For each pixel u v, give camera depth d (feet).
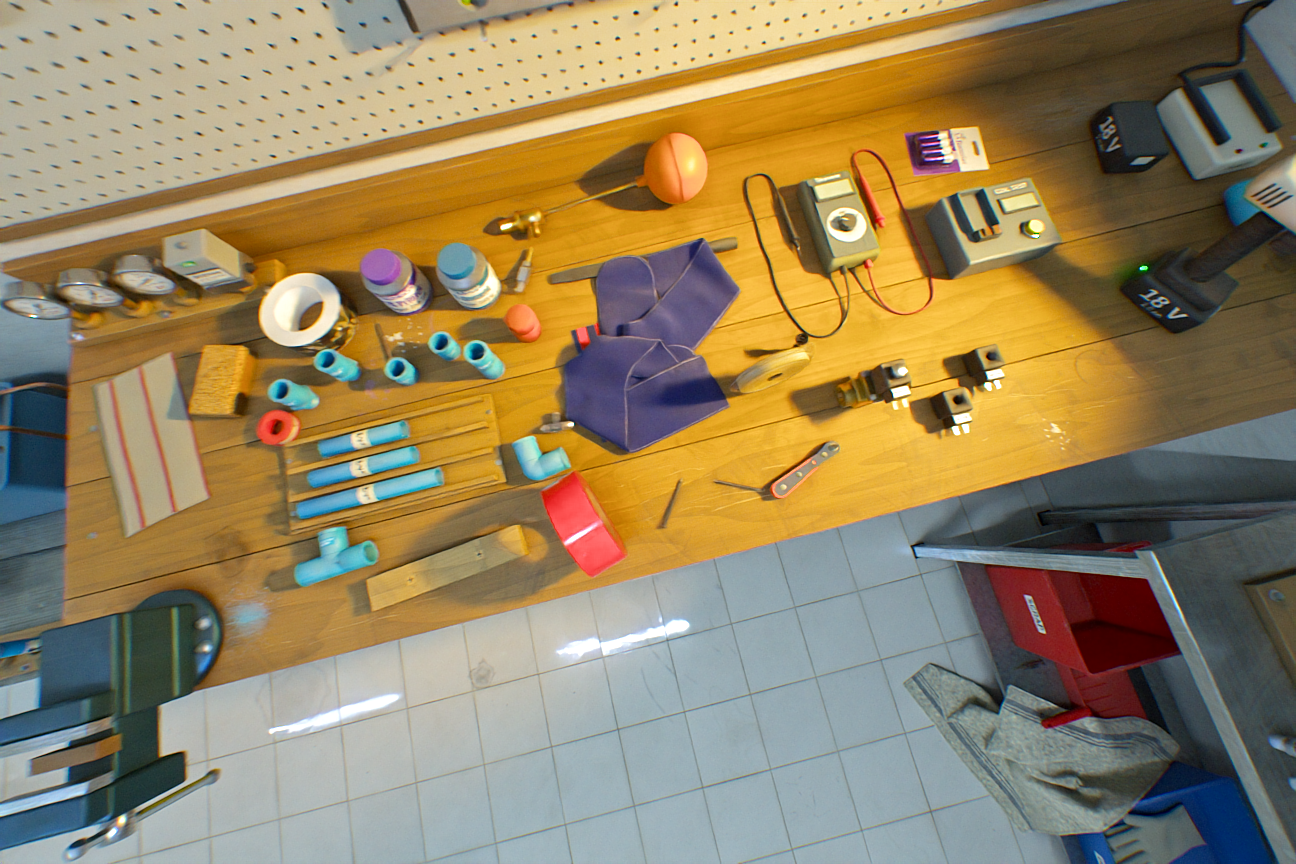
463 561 2.198
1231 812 3.727
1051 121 2.693
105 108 1.777
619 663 4.874
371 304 2.569
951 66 2.562
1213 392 2.332
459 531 2.293
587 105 2.239
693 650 4.880
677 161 2.349
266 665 2.186
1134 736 4.072
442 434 2.332
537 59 1.992
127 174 2.034
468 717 4.806
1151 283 2.314
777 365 2.044
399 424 2.306
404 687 4.887
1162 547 2.496
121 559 2.311
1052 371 2.378
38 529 3.355
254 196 2.367
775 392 2.397
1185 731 4.094
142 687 1.916
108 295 2.342
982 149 2.663
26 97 1.684
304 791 4.705
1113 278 2.476
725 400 2.381
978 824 4.479
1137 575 2.667
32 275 2.407
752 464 2.321
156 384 2.494
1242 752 2.296
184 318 2.532
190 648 2.136
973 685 4.692
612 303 2.516
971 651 4.802
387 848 4.578
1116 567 2.781
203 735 4.842
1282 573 2.448
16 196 2.008
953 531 5.059
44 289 2.262
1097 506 4.569
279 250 2.647
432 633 4.990
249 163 2.120
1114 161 2.529
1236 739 2.308
